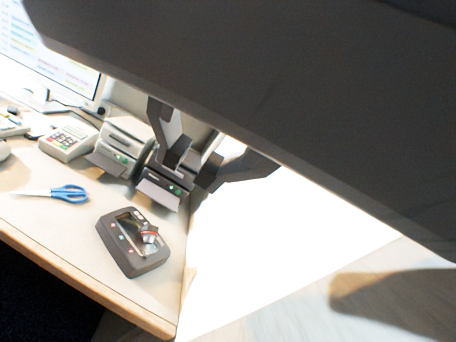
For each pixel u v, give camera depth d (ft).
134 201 1.398
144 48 0.170
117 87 2.612
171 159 0.321
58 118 2.051
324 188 0.172
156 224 1.291
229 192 1.070
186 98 0.185
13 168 1.079
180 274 1.015
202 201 1.486
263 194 0.729
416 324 0.197
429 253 0.216
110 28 0.172
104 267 0.842
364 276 0.269
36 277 2.682
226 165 0.287
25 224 0.826
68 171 1.318
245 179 0.253
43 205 0.966
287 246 0.484
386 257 0.255
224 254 0.762
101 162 1.384
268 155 0.182
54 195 1.033
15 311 2.236
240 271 0.609
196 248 1.076
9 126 1.301
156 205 1.495
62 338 2.240
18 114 1.684
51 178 1.171
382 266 0.255
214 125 0.193
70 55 0.232
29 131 1.473
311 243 0.422
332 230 0.390
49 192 1.063
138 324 0.764
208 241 0.977
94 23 0.177
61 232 0.886
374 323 0.231
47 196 1.031
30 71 1.948
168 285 0.919
